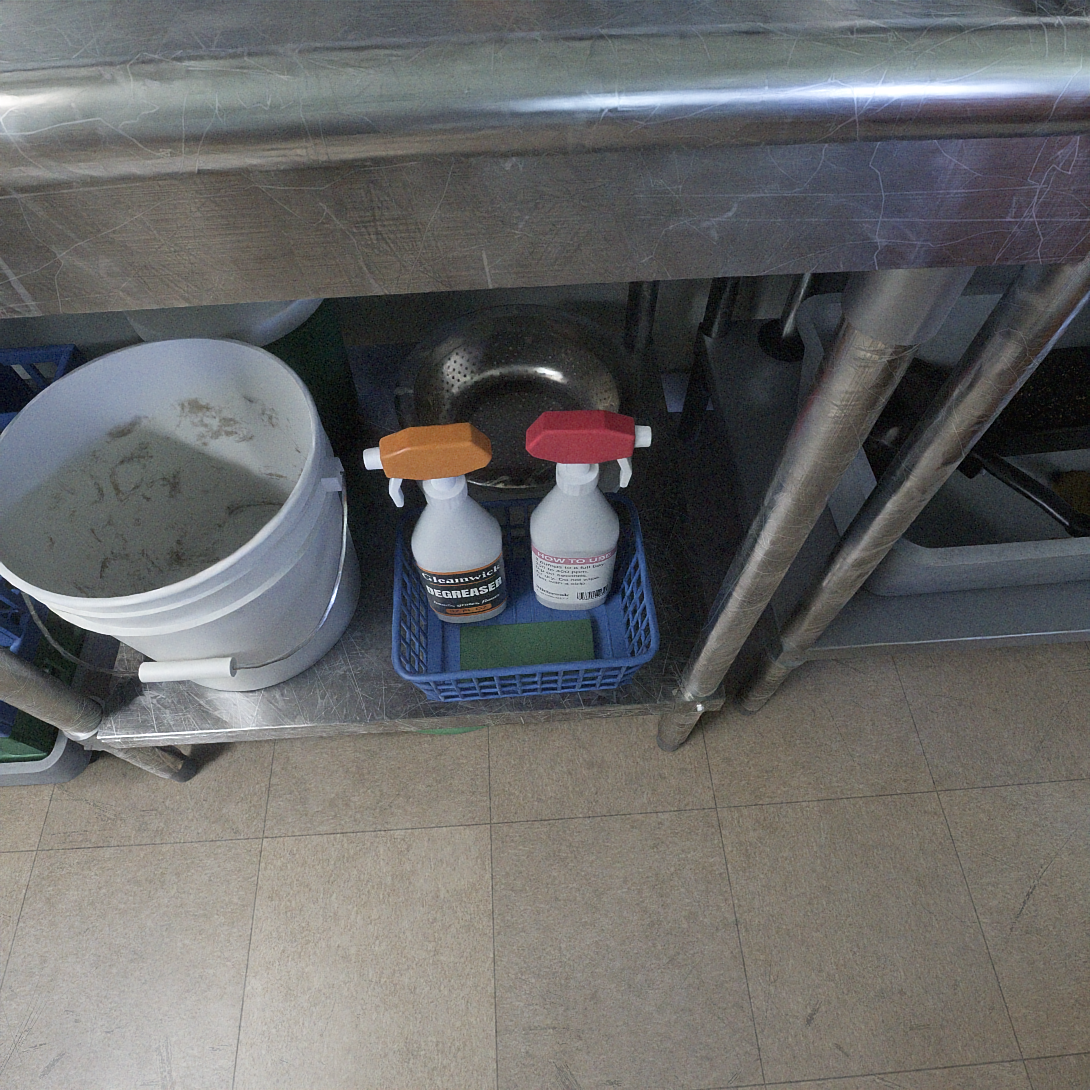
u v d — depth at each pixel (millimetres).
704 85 193
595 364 925
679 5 244
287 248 240
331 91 190
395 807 948
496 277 256
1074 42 194
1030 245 257
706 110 198
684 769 969
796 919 872
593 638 797
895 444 931
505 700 765
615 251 249
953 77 195
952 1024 812
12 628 782
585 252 249
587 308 1094
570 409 956
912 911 874
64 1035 817
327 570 697
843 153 223
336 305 1059
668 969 846
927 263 262
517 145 204
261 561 574
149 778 971
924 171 229
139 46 235
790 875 898
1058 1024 809
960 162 227
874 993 830
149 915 883
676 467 924
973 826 924
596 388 936
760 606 573
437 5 247
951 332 910
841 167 227
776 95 196
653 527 876
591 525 668
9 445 622
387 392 998
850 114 200
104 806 952
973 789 948
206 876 906
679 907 881
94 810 949
